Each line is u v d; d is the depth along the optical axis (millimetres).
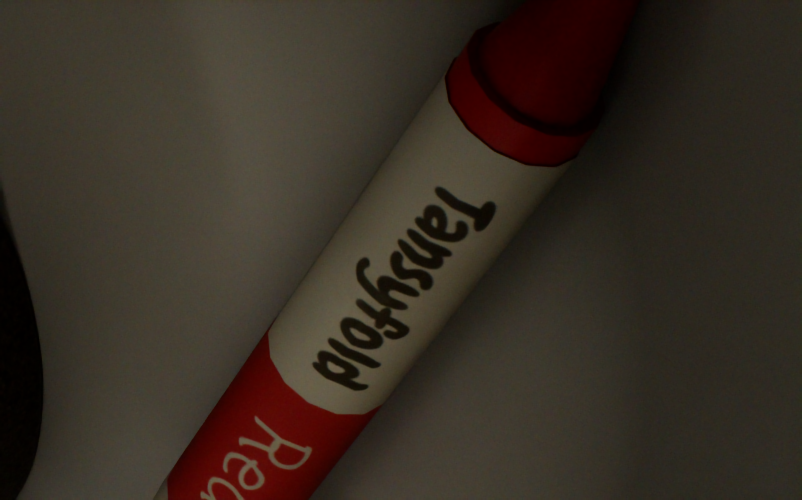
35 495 301
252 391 240
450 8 221
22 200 280
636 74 208
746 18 197
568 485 232
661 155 209
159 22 251
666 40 204
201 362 266
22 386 288
